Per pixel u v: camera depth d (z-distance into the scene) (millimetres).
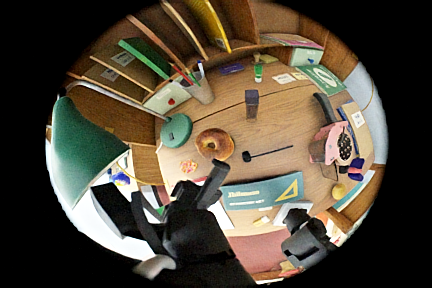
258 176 190
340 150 104
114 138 70
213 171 83
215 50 166
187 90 191
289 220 101
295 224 77
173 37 116
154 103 260
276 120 197
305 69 158
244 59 266
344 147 90
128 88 169
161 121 338
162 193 1191
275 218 141
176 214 57
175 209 61
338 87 98
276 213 150
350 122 83
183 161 264
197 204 71
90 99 79
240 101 238
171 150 288
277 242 461
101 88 61
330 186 105
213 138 215
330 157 91
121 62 79
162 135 280
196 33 122
